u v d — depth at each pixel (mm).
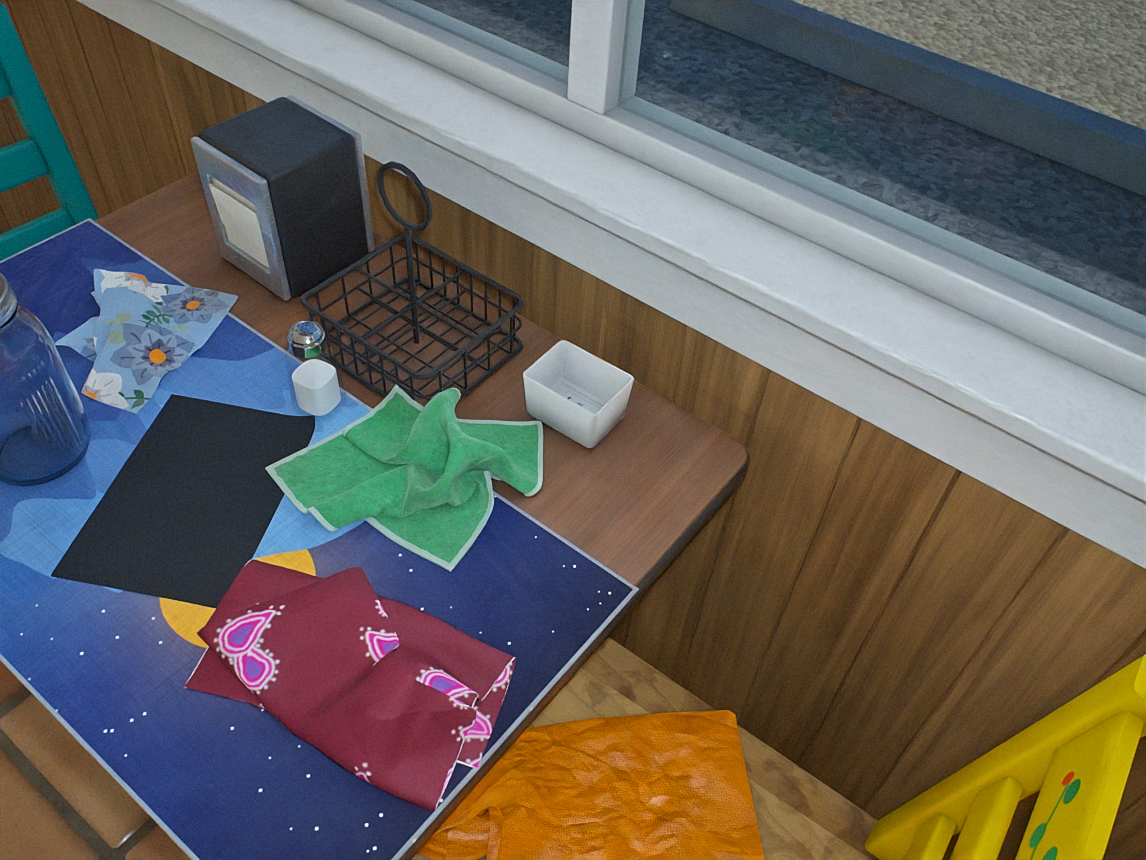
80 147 1597
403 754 655
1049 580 831
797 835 951
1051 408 716
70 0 1334
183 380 916
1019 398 721
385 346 923
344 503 799
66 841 1342
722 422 981
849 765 1198
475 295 1027
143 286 983
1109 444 694
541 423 898
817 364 844
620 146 922
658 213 858
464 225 1064
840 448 898
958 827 828
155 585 761
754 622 1150
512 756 966
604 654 1075
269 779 663
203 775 662
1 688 1490
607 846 918
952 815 823
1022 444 758
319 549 794
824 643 1086
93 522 799
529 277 1044
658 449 892
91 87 1446
